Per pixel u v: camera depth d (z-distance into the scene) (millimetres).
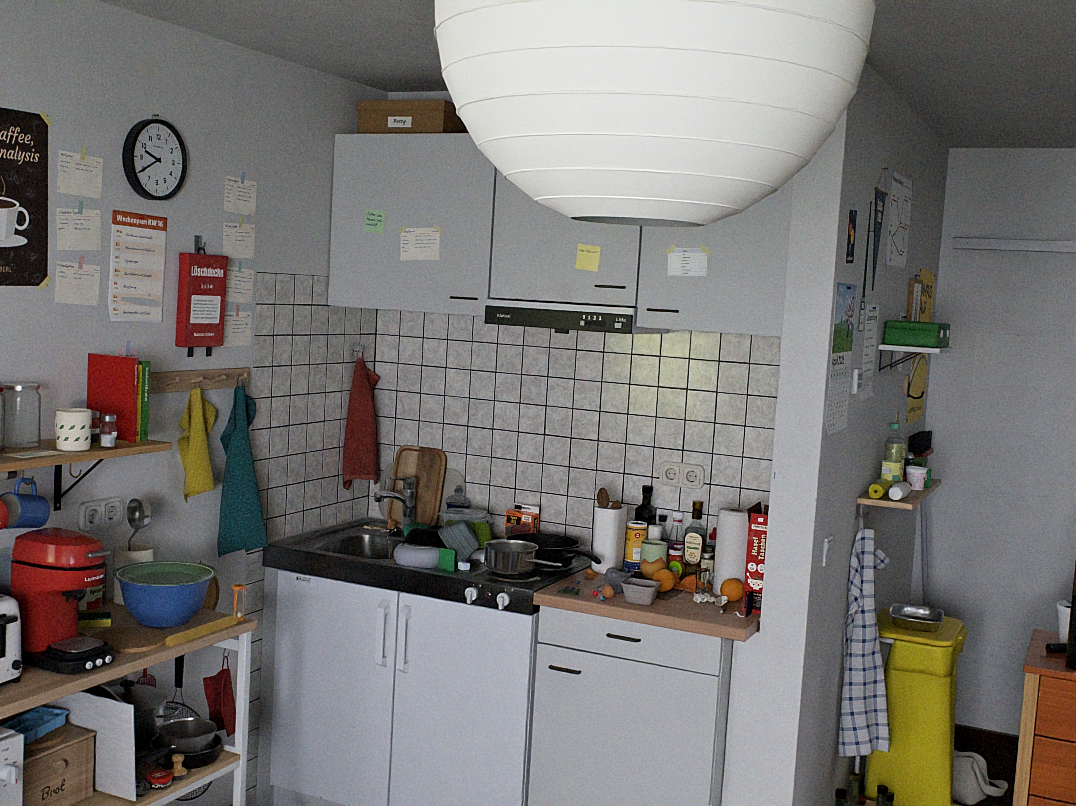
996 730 5095
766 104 995
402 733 3806
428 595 3732
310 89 4004
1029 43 3044
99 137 3210
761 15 960
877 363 3985
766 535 3457
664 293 3665
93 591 3176
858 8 1028
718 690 3374
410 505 4314
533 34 984
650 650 3444
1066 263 4877
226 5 3135
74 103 3124
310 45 3610
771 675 3409
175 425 3571
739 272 3562
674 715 3423
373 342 4481
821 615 3533
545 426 4216
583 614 3527
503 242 3887
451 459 4384
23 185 3003
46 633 2791
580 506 4176
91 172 3195
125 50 3264
